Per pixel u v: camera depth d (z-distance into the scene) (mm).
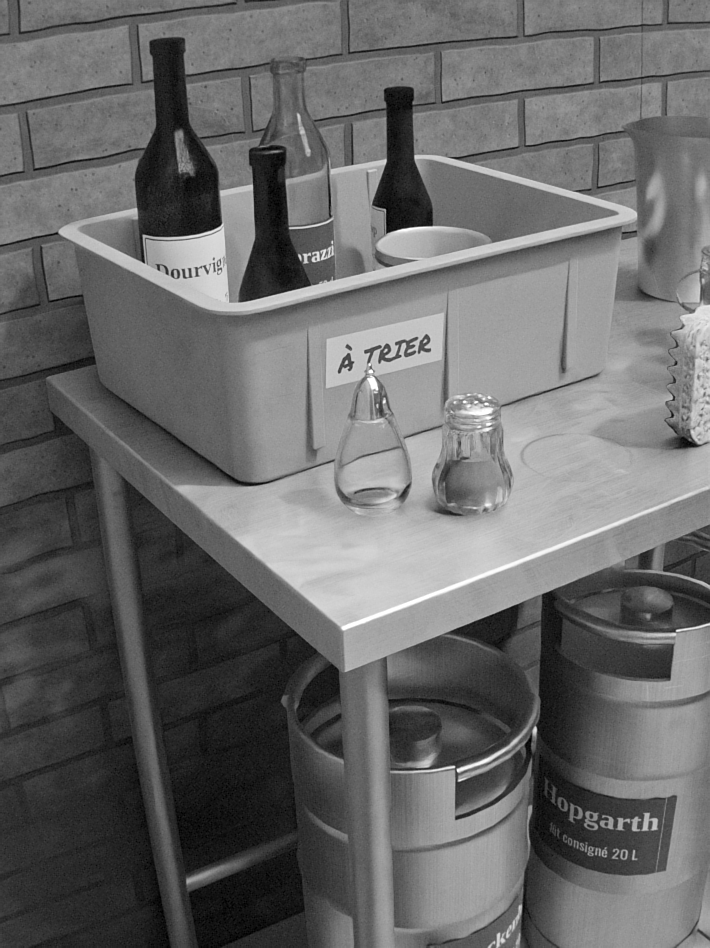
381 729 899
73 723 1399
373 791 918
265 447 980
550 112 1462
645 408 1102
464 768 1131
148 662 1334
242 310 909
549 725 1457
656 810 1417
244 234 1240
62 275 1213
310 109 1294
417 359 1031
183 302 972
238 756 1548
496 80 1405
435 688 1367
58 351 1239
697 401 1009
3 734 1354
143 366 1081
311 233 1154
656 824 1427
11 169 1147
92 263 1106
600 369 1166
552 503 952
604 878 1474
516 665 1268
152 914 1565
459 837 1171
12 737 1361
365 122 1335
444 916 1212
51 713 1379
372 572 873
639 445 1036
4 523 1270
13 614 1311
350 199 1297
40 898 1457
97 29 1142
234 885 1623
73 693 1386
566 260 1086
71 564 1329
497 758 1147
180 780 1512
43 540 1301
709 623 1319
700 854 1494
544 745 1477
